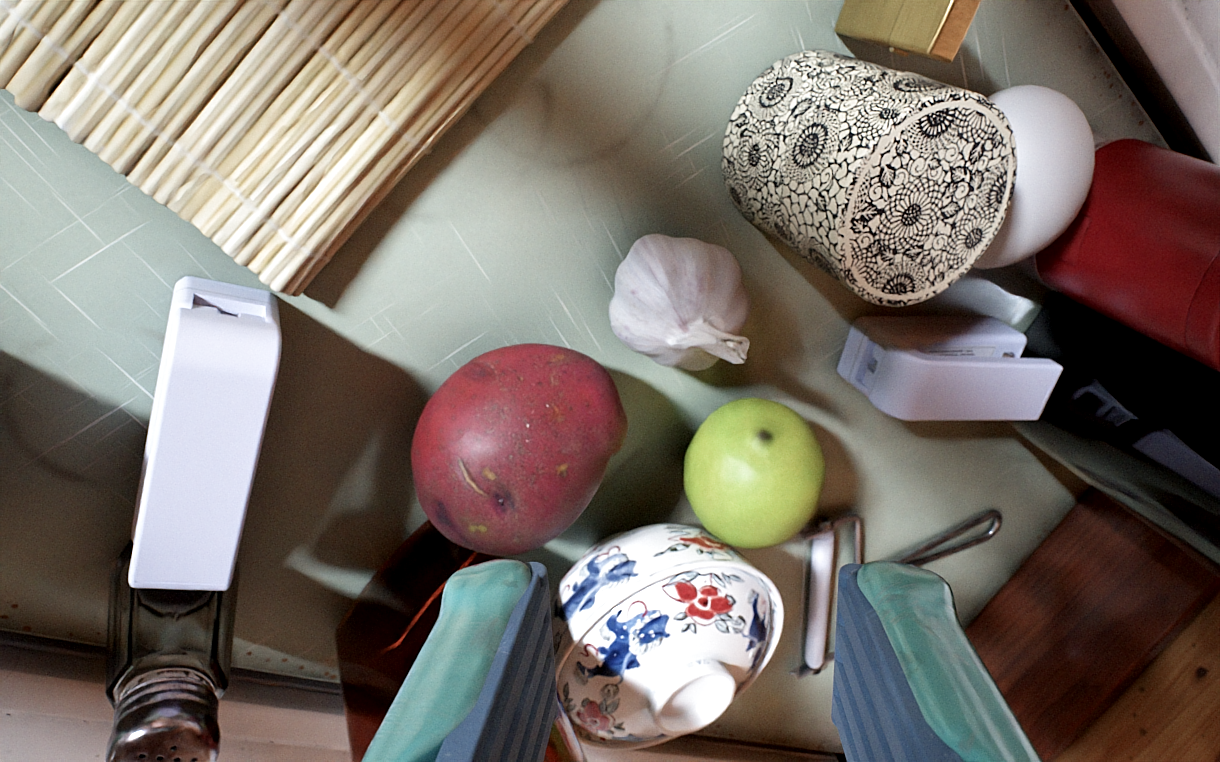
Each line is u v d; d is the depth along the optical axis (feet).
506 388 0.953
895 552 1.699
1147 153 1.170
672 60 0.984
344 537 1.154
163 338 0.920
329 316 0.983
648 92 0.993
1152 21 1.182
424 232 0.975
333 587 1.191
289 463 1.062
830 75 0.949
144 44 0.745
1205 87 1.295
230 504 0.865
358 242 0.951
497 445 0.930
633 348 1.054
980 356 1.351
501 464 0.931
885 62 1.097
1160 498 1.242
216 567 0.889
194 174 0.818
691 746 1.754
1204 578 1.641
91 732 1.128
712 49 0.996
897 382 1.229
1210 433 1.196
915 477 1.594
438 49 0.850
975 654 0.287
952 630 0.299
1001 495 1.746
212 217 0.843
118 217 0.841
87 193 0.818
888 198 0.875
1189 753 1.615
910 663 0.278
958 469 1.636
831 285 1.261
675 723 1.195
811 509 1.168
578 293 1.098
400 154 0.887
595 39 0.936
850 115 0.874
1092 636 1.764
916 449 1.550
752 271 1.190
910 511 1.645
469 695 0.272
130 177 0.794
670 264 0.996
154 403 0.878
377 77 0.840
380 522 1.164
